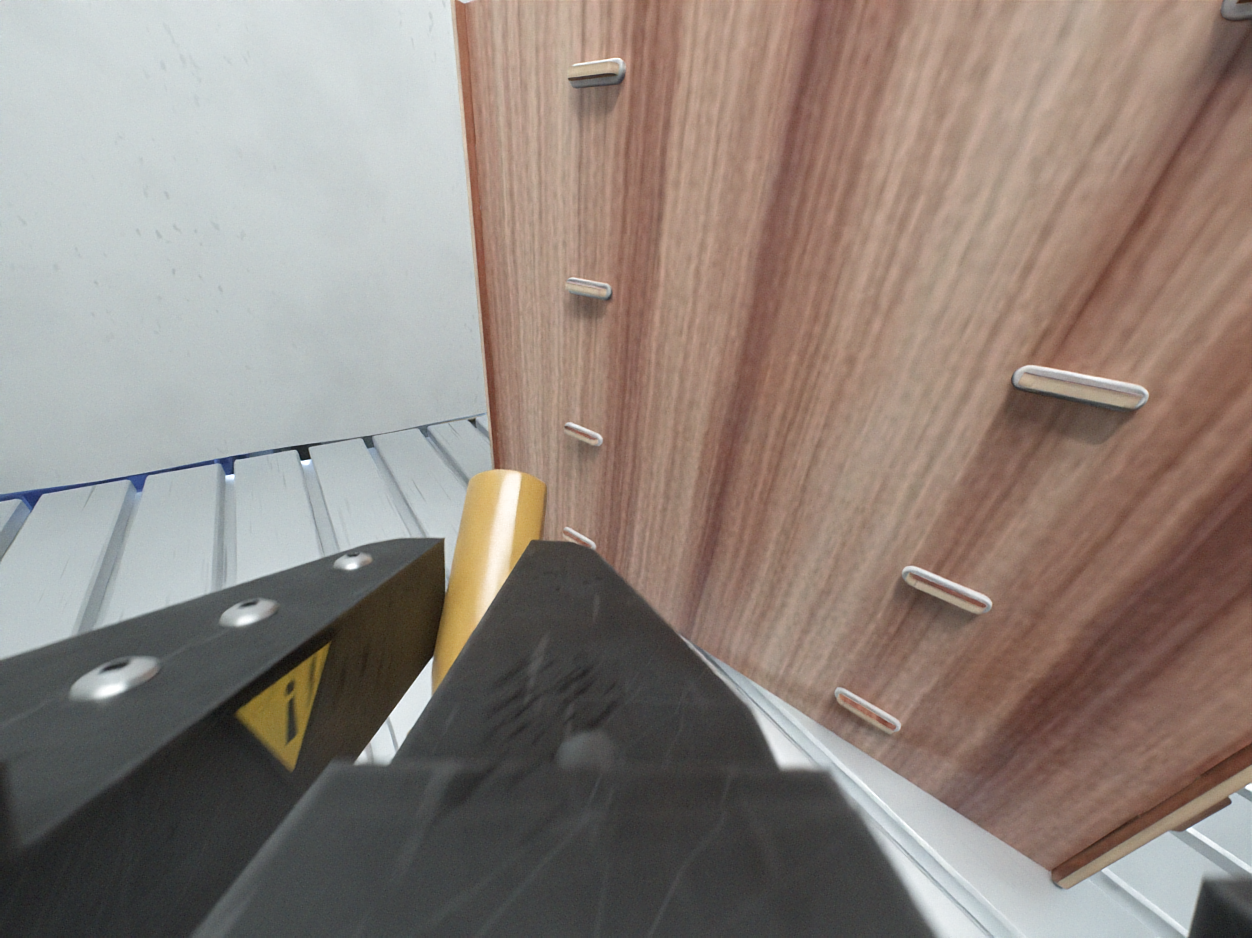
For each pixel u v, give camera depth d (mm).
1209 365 93
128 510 292
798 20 113
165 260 280
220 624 57
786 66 118
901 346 126
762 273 141
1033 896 150
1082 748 135
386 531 285
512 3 159
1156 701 120
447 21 313
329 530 298
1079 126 92
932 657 154
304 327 336
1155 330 96
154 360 296
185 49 247
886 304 124
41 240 246
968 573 137
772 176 129
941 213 110
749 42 121
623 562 241
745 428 165
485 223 209
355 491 321
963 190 106
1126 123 88
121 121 246
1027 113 96
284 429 362
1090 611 121
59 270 254
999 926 145
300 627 56
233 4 249
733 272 147
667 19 131
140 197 262
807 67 115
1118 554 113
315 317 337
